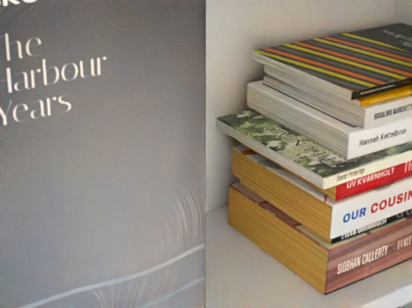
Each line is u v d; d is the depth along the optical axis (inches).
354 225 22.94
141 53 17.30
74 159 17.30
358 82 22.28
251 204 25.72
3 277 17.31
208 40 25.71
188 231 19.89
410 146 22.95
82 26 16.27
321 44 25.80
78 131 17.11
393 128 22.59
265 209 25.09
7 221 16.88
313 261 23.44
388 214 23.69
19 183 16.73
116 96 17.33
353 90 21.64
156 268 19.73
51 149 16.88
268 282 24.05
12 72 15.75
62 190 17.40
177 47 17.77
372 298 23.22
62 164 17.17
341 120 22.56
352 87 21.87
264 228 25.37
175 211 19.42
